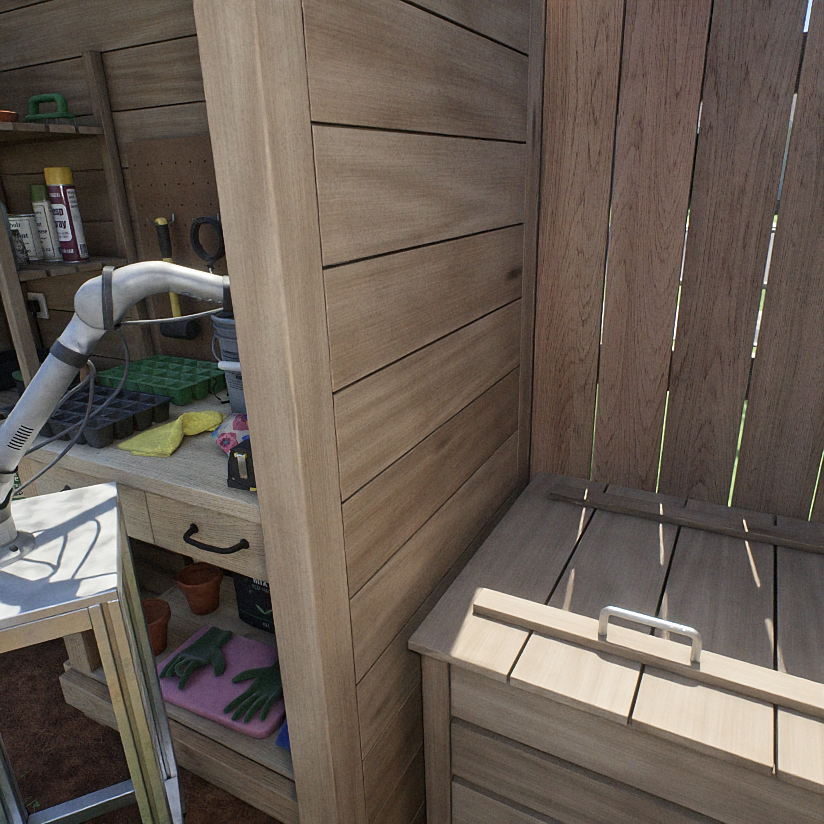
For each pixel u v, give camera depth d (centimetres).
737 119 109.2
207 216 154.9
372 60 68.9
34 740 169.7
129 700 94.5
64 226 168.9
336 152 65.5
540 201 129.5
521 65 107.2
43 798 153.3
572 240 129.0
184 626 182.6
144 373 166.7
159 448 126.3
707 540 112.8
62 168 165.1
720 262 117.5
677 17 108.7
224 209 61.2
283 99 57.5
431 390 93.6
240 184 59.3
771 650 86.7
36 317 210.3
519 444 136.3
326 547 74.2
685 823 81.0
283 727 142.8
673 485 135.3
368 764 92.3
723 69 107.9
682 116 113.0
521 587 101.8
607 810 86.5
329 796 84.9
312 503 70.4
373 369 78.1
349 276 70.7
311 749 83.4
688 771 78.2
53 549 98.1
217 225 152.9
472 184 96.4
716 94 109.5
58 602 85.4
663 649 85.3
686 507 124.2
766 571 103.6
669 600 97.5
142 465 122.1
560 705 84.5
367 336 75.8
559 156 125.0
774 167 108.9
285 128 58.2
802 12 100.6
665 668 83.6
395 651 95.1
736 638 89.1
